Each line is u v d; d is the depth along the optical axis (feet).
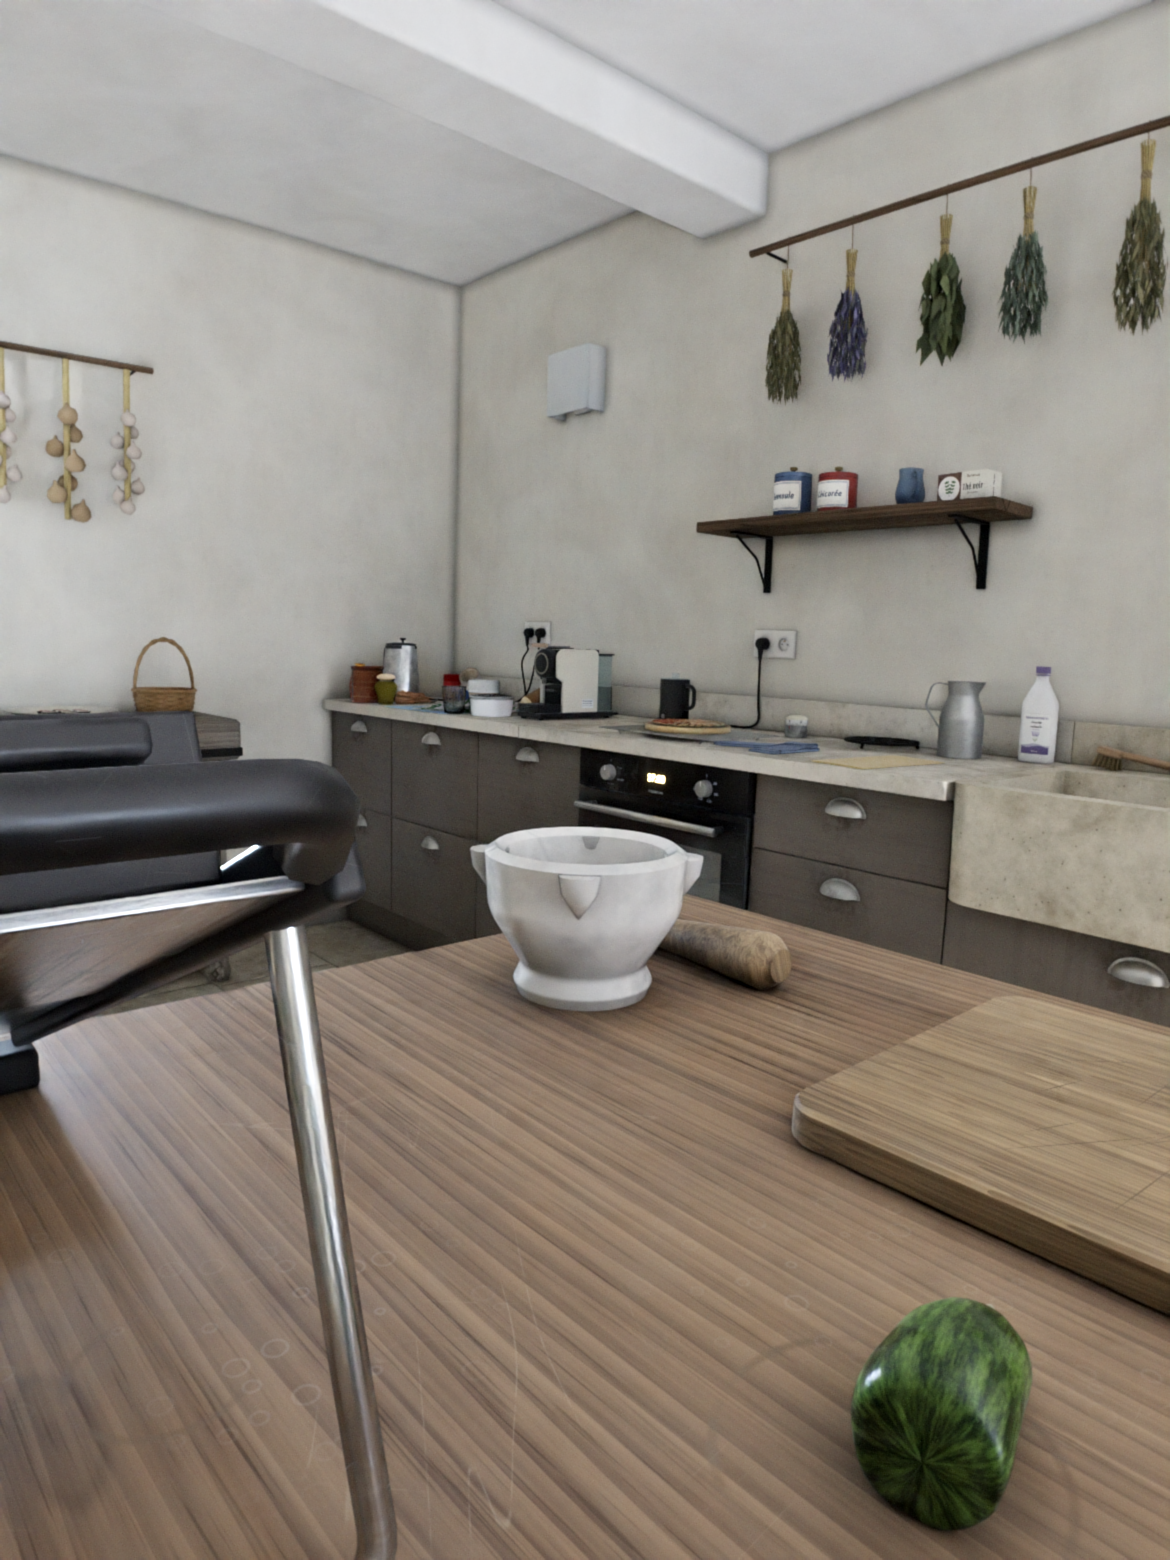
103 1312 1.096
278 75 8.035
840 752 7.753
